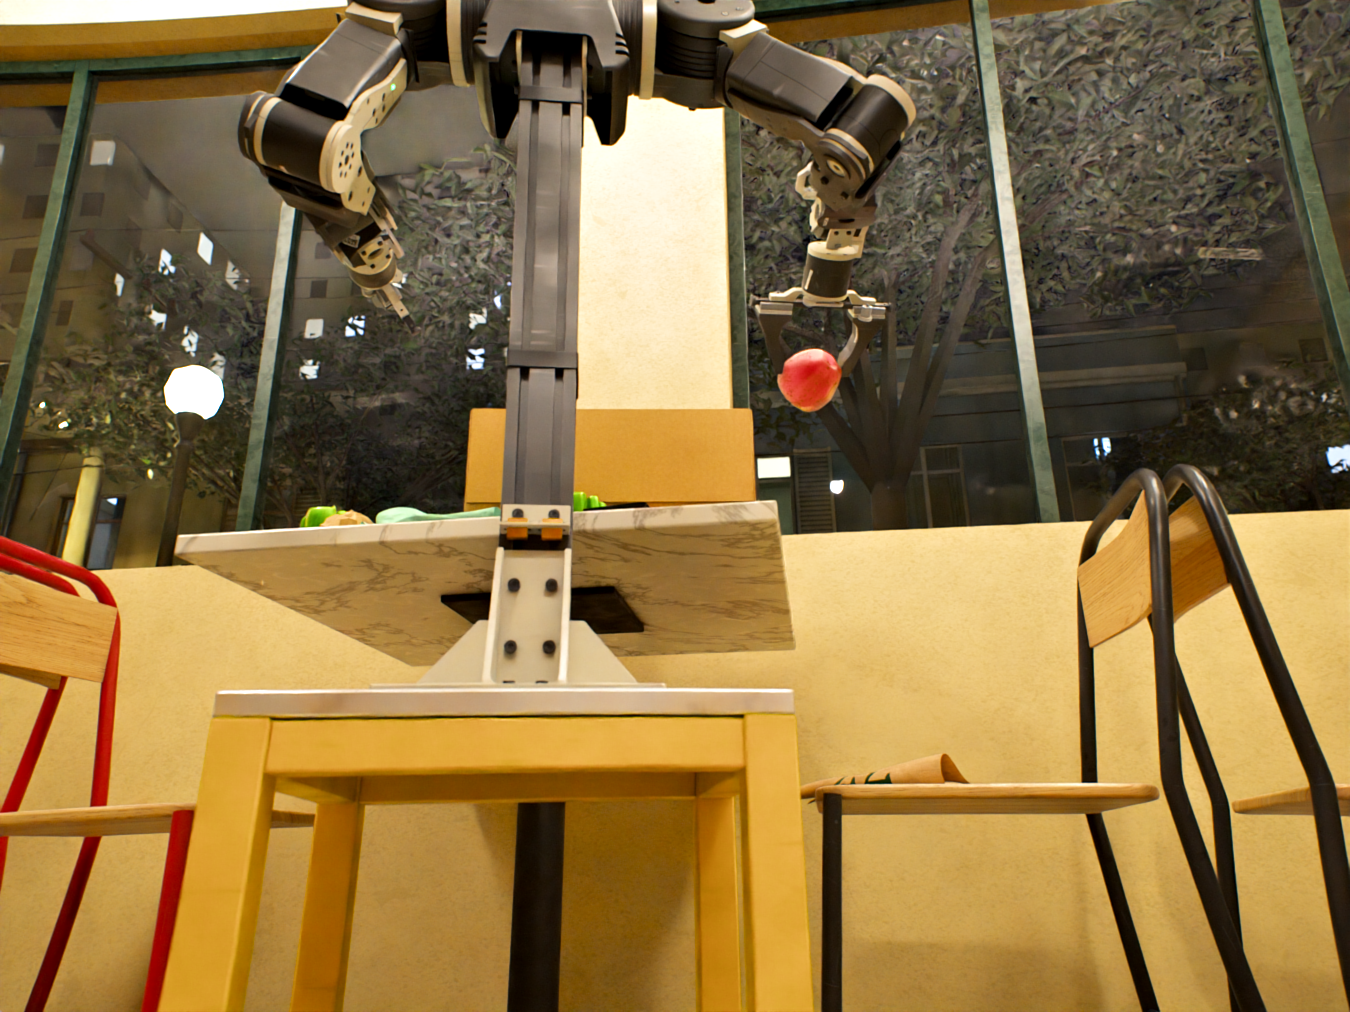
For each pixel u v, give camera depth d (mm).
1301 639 1718
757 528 1107
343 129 877
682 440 1457
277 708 623
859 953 1631
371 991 1700
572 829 1749
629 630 1528
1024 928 1616
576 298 910
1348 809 1222
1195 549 1242
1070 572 1800
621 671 795
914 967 1615
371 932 1732
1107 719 1708
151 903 1795
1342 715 1672
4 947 1802
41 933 1802
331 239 1019
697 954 874
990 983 1596
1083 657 1493
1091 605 1486
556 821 1330
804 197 1174
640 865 1715
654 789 903
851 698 1768
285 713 623
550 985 1264
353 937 1733
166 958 1128
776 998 595
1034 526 1836
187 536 1175
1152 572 1173
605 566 1239
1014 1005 1582
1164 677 1127
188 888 585
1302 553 1766
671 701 648
